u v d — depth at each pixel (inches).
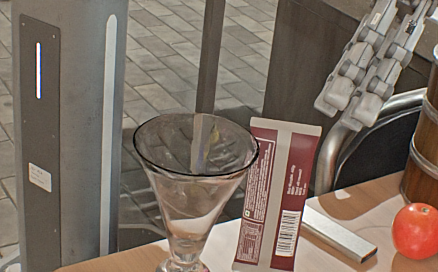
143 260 28.13
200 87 82.35
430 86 31.38
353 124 27.67
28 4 39.46
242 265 27.90
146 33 128.22
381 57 28.09
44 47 39.75
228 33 132.04
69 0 37.61
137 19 133.55
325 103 27.73
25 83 41.74
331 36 76.97
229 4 145.45
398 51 25.10
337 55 76.73
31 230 46.52
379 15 25.36
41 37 39.62
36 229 46.14
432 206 29.61
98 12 38.28
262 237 26.93
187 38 127.96
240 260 27.76
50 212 44.62
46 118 41.71
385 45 28.07
